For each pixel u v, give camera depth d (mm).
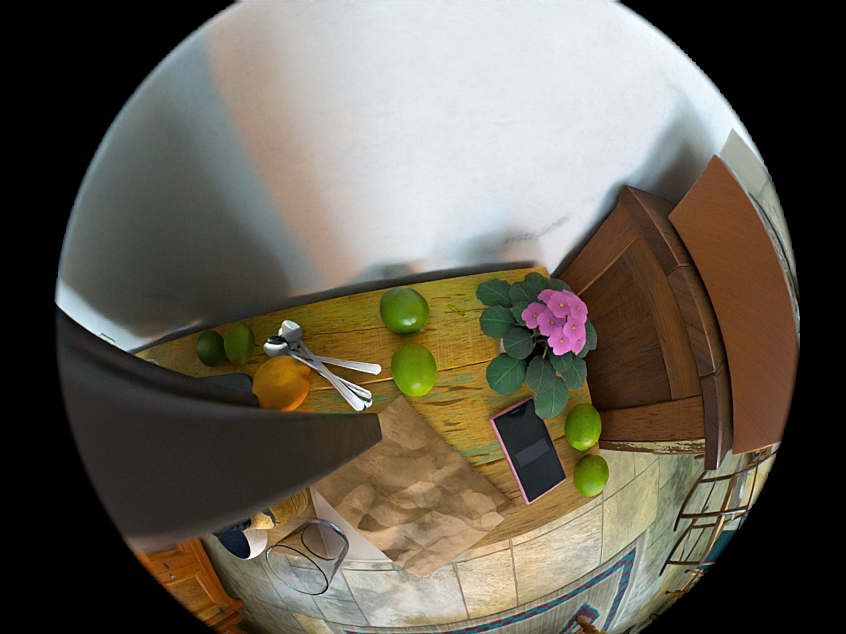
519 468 263
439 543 219
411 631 366
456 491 253
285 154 147
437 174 213
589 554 517
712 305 137
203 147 94
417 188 227
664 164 164
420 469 265
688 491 508
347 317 350
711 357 115
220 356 291
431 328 345
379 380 318
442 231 301
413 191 230
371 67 96
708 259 119
